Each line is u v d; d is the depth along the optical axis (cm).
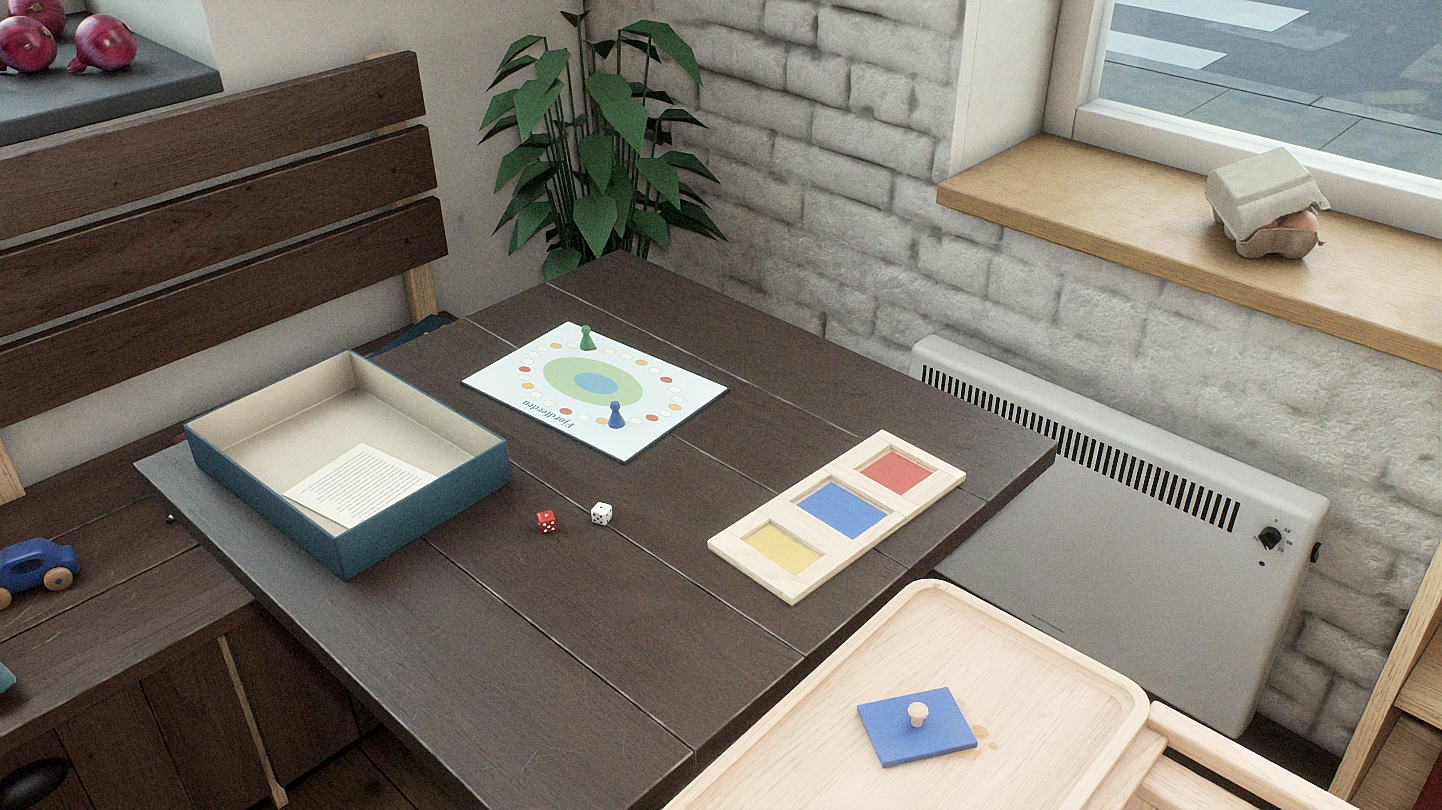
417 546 107.1
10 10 175.6
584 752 86.8
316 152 182.5
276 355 191.4
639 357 134.8
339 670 95.4
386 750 179.6
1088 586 169.0
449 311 214.8
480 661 94.7
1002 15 161.6
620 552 106.1
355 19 178.7
